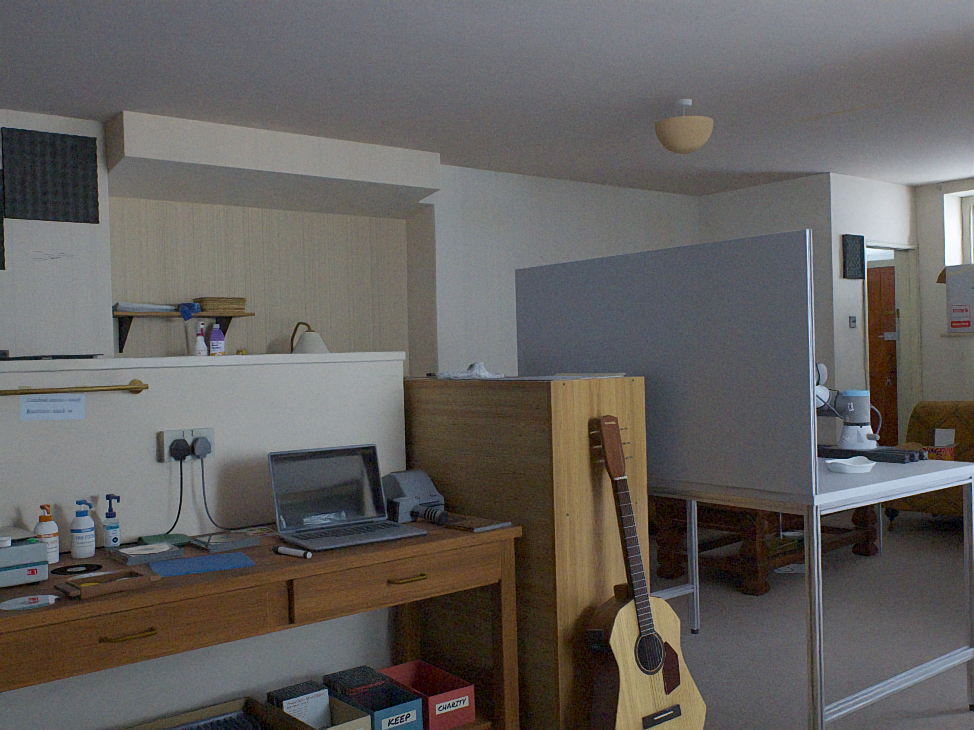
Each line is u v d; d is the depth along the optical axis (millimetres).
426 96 4746
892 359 8433
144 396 2642
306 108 4908
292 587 2279
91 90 4477
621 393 2837
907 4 3646
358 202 6137
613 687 2566
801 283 2582
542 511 2706
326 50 3994
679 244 7967
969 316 7618
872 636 3999
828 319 7195
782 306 2632
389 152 5850
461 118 5207
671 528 5068
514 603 2713
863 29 3922
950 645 3851
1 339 4746
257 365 2853
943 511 5910
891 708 3205
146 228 5547
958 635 3979
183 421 2710
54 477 2494
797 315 2595
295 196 5850
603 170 6825
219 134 5169
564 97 4838
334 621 3009
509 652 2700
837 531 5632
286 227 6104
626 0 3521
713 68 4409
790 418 2623
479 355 6633
